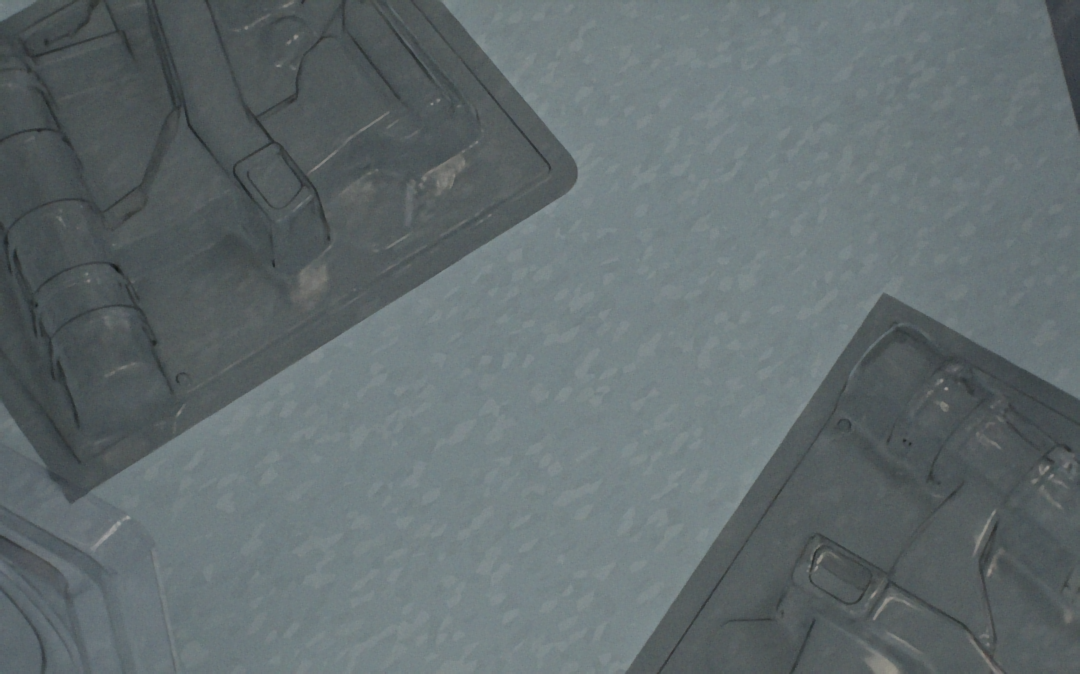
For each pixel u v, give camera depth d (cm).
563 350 107.6
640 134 112.1
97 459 105.5
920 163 111.5
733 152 111.7
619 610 102.7
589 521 104.3
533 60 113.7
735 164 111.5
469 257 109.5
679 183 111.1
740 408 106.5
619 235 110.0
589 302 108.6
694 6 114.9
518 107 112.6
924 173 111.2
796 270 109.2
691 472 105.2
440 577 103.3
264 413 106.4
